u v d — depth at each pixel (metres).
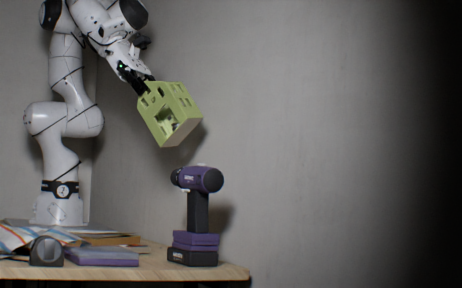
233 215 2.106
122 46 2.304
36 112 2.758
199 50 2.370
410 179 1.478
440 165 1.404
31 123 2.758
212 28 2.302
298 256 1.808
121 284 2.801
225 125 2.187
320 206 1.746
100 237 2.147
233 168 2.127
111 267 1.870
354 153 1.649
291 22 1.915
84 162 3.177
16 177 3.088
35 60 3.132
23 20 3.123
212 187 1.946
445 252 1.369
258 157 2.012
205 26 2.344
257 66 2.051
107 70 3.097
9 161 3.082
